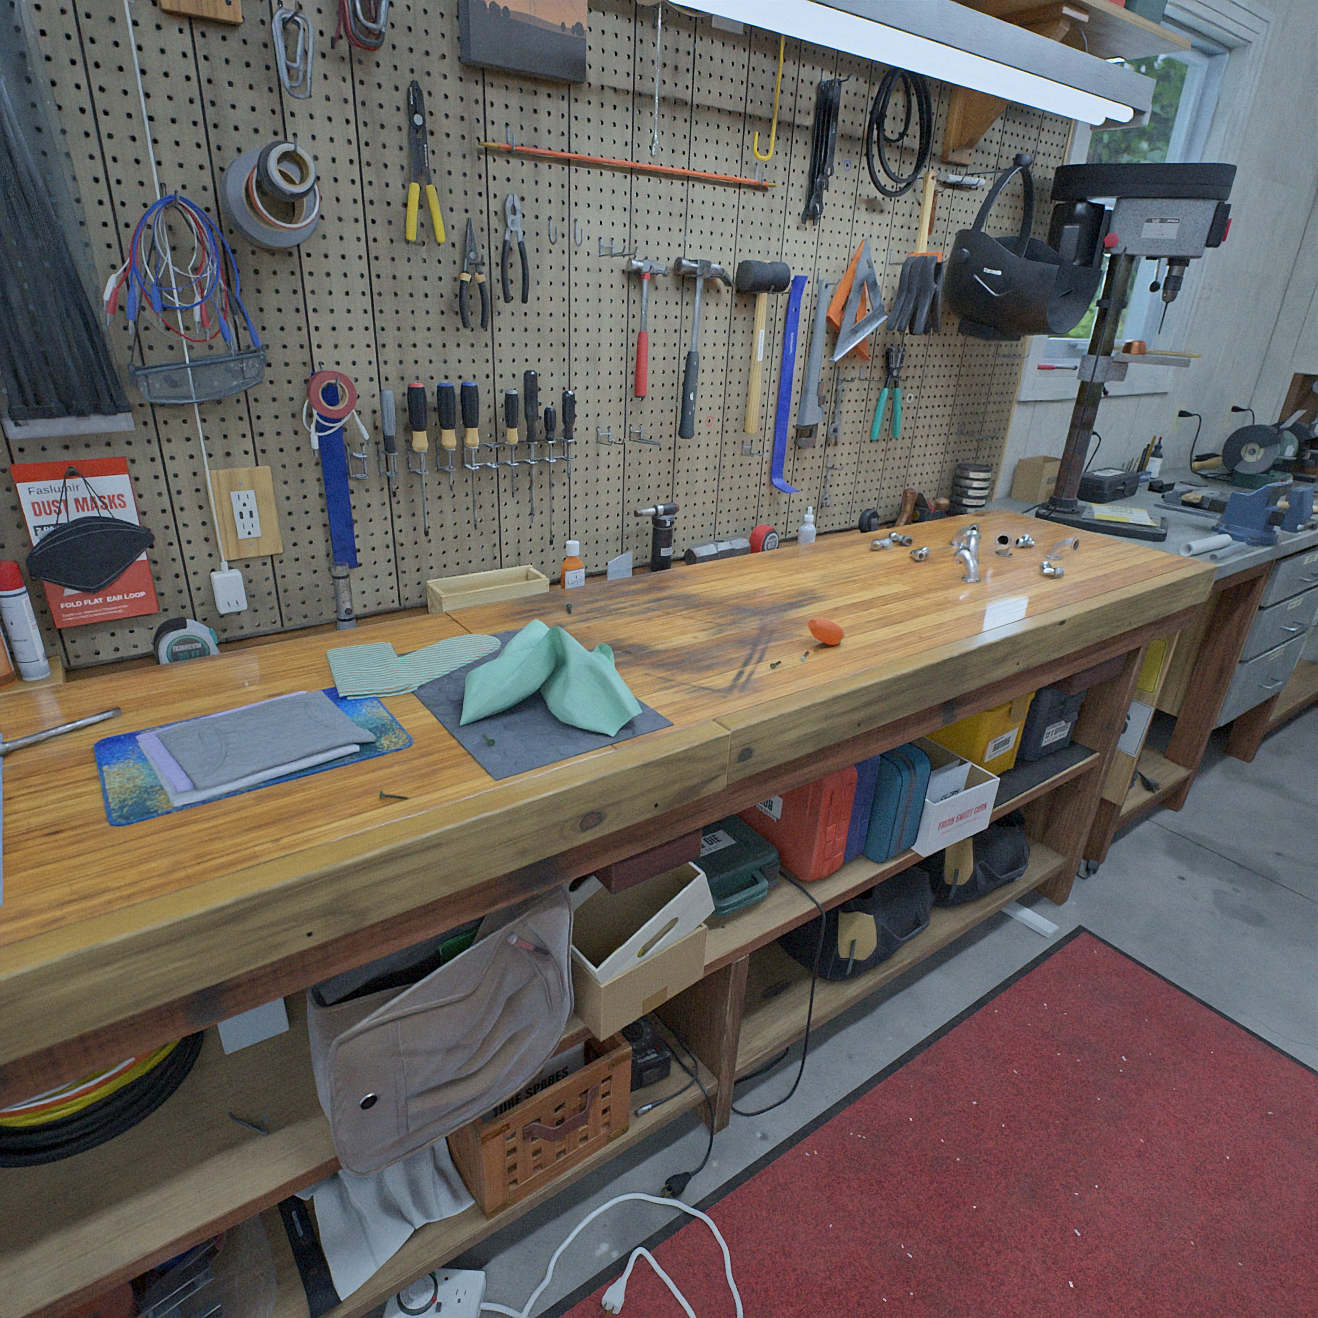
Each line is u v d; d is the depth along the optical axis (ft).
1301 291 10.413
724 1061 4.802
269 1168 3.226
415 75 3.940
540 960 3.469
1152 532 6.999
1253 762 9.580
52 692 3.610
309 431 4.189
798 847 4.855
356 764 3.187
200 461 4.012
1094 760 6.493
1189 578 5.982
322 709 3.489
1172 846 8.007
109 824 2.777
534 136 4.367
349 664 3.964
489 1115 4.264
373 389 4.364
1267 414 11.005
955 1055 5.660
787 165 5.354
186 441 3.946
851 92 5.435
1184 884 7.480
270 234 3.674
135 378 3.621
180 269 3.683
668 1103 4.714
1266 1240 4.575
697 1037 4.965
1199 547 6.637
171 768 3.058
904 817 5.014
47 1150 3.163
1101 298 6.844
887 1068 5.559
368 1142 3.230
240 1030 3.677
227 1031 3.642
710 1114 4.799
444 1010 3.258
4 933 2.302
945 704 4.643
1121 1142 5.103
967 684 4.630
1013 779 6.101
